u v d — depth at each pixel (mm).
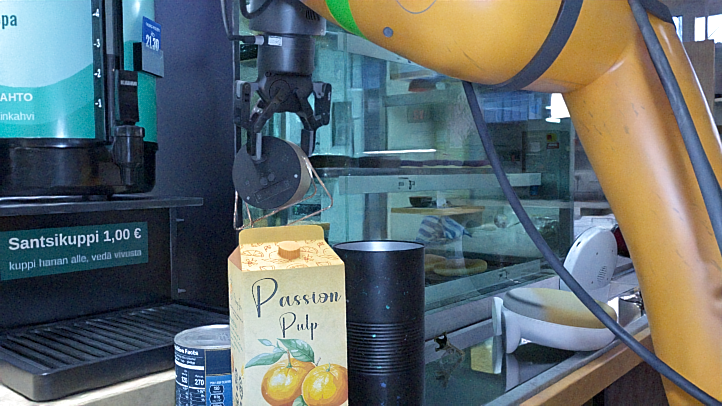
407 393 660
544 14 401
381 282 646
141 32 850
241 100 818
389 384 651
